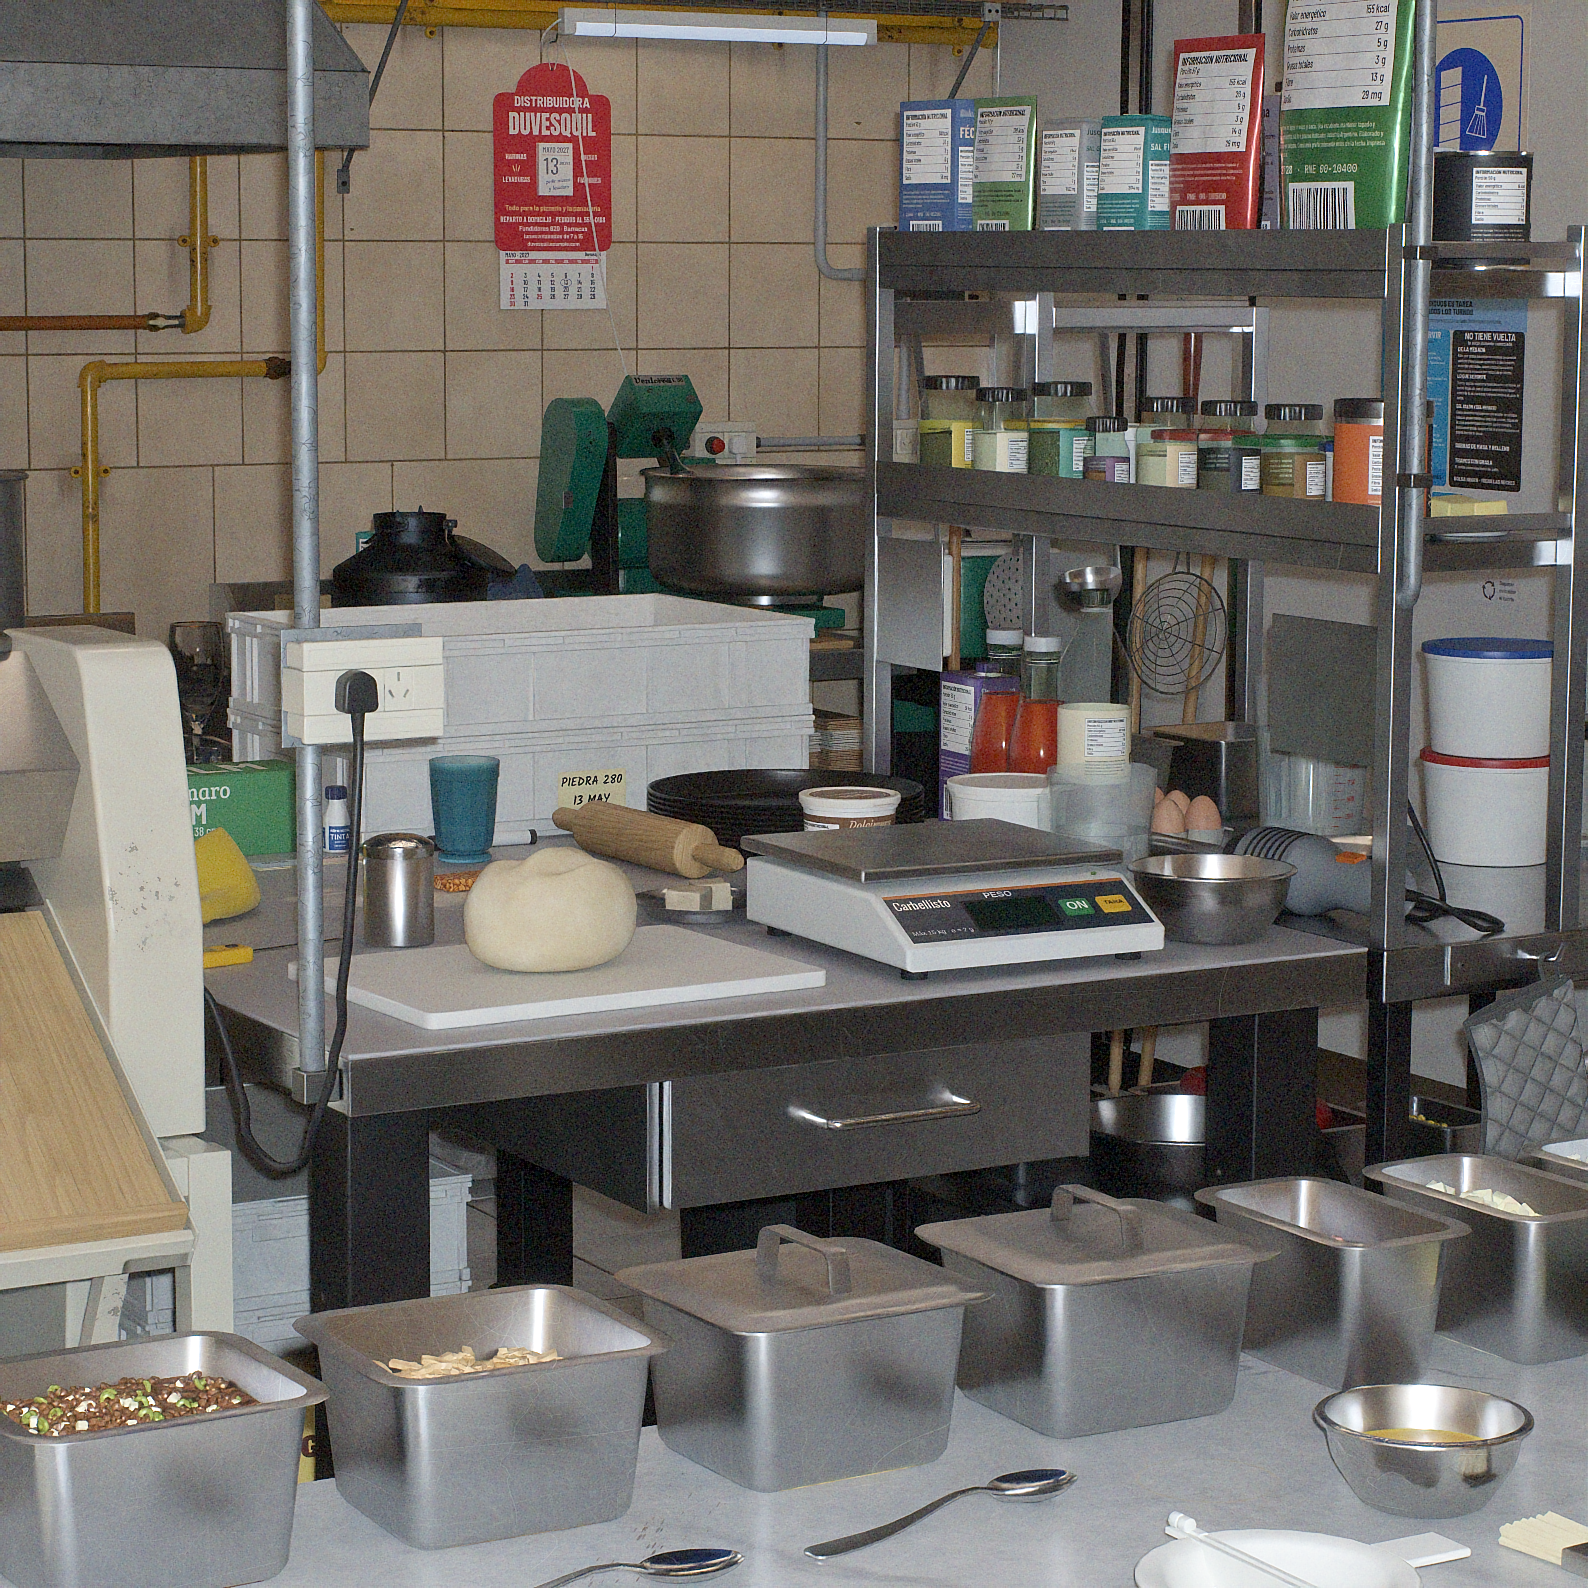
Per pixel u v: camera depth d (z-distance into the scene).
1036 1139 3.751
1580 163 6.266
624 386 7.088
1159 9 7.221
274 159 6.977
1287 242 3.976
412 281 7.139
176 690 3.526
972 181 4.514
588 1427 2.114
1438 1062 6.717
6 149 6.681
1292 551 4.002
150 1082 3.504
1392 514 3.860
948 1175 4.719
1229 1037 3.946
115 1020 3.481
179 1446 1.993
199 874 4.021
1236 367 7.071
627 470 7.407
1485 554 3.950
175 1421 1.982
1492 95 6.434
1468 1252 2.469
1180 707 7.305
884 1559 2.082
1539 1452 2.274
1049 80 7.542
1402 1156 3.997
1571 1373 2.435
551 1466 2.108
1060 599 7.624
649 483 6.931
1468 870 4.427
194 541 6.988
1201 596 7.155
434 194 7.140
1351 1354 2.372
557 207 7.255
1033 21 7.576
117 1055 3.464
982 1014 3.680
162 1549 2.000
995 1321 2.320
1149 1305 2.294
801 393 7.576
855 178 7.579
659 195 7.370
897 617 4.675
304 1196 4.445
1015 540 4.851
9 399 6.786
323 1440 3.509
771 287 7.515
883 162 7.606
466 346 7.208
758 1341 2.162
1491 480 6.500
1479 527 3.915
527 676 4.578
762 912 3.938
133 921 3.479
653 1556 2.055
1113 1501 2.181
